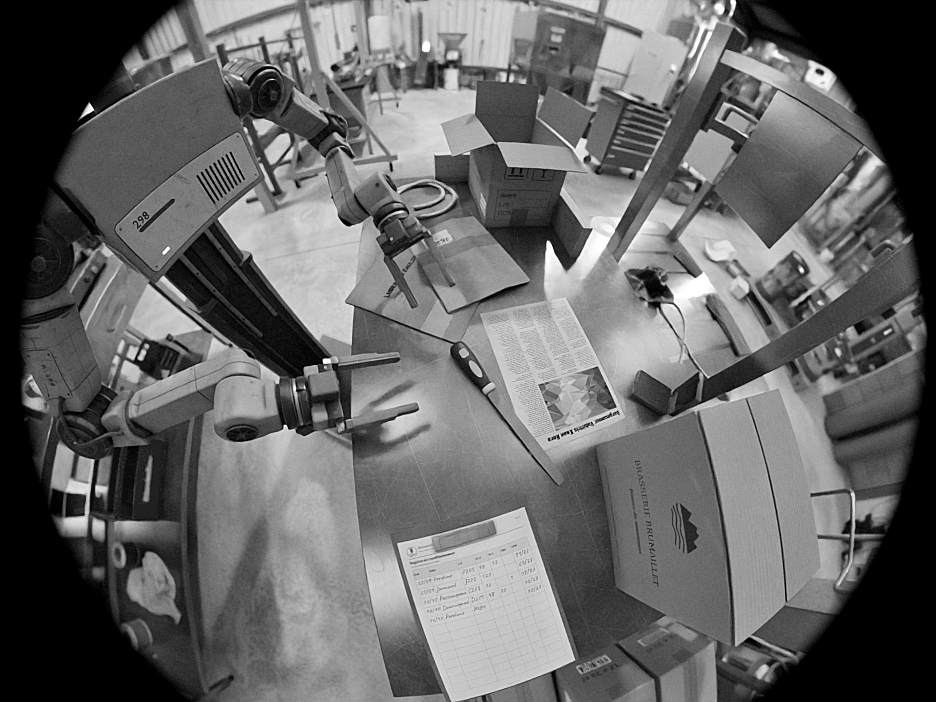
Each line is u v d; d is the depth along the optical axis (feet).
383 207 1.384
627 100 5.779
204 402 0.836
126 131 0.348
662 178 1.681
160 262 0.698
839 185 7.037
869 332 3.643
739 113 1.180
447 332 1.703
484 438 1.415
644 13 9.822
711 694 0.756
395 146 8.630
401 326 1.717
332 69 6.361
